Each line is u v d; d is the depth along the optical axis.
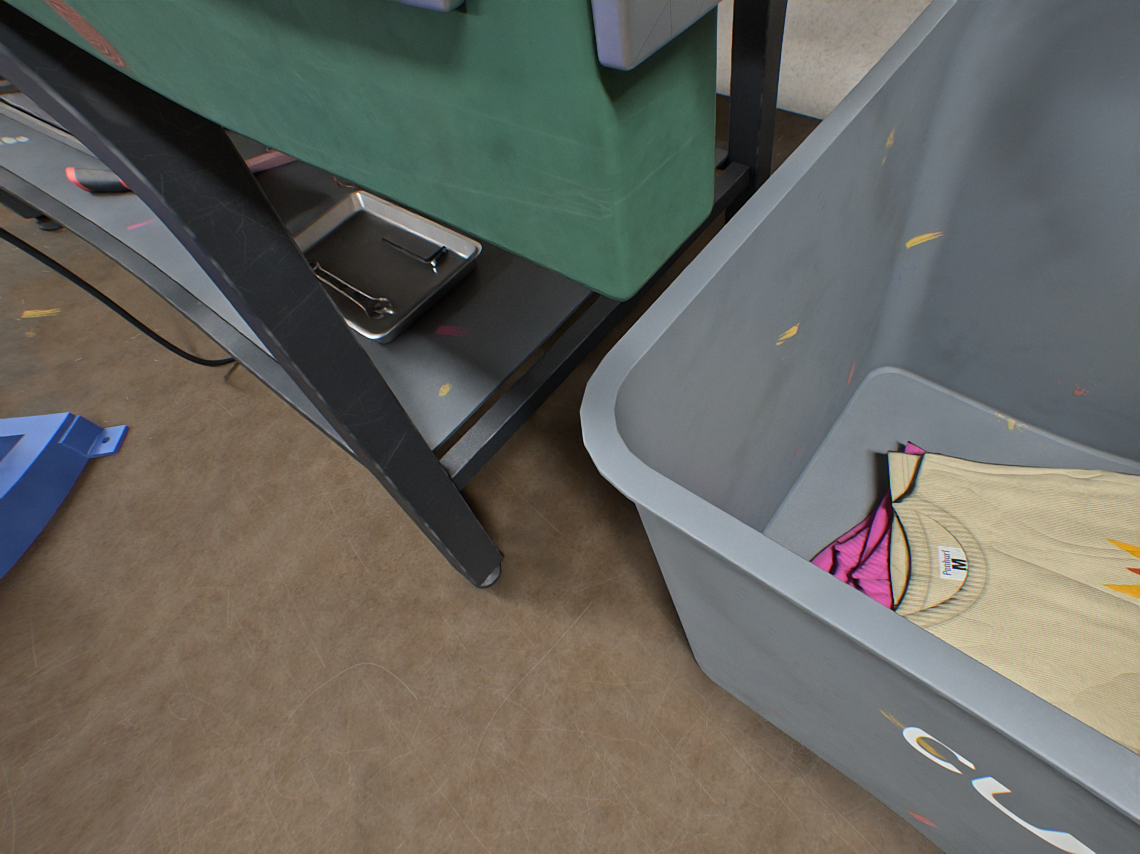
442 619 0.789
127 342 1.225
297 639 0.802
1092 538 0.658
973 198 0.667
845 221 0.518
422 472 0.575
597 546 0.815
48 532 0.968
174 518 0.947
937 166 0.657
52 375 1.191
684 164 0.095
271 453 0.993
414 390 0.704
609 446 0.303
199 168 0.309
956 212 0.688
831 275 0.550
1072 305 0.677
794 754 0.643
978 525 0.682
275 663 0.786
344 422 0.471
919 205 0.692
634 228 0.092
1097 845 0.284
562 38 0.069
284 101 0.127
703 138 0.096
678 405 0.402
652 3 0.064
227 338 0.820
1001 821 0.358
